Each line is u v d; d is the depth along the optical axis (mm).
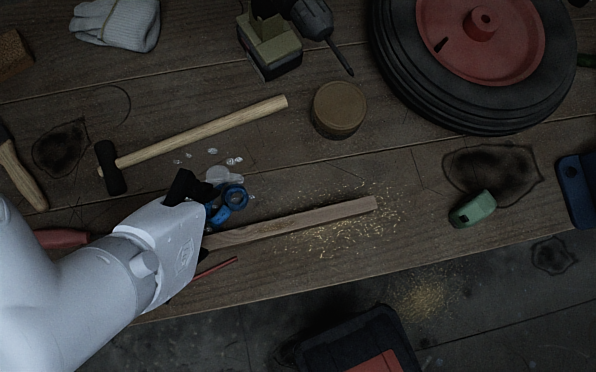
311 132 657
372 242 624
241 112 631
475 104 596
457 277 1462
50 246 572
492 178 659
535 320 1444
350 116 613
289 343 1377
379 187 644
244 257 607
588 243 1523
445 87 598
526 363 1408
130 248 331
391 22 621
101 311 274
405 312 1423
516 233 641
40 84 647
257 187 631
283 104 642
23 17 672
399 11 621
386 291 1436
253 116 635
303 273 607
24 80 647
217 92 662
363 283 1437
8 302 226
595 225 638
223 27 689
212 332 1369
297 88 672
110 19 618
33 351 221
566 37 634
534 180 664
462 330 1421
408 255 623
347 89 623
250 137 649
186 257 419
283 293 599
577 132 690
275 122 657
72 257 295
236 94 663
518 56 659
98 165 624
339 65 687
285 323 1391
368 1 719
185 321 1371
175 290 418
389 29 619
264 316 1392
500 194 654
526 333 1432
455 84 599
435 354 1398
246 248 610
